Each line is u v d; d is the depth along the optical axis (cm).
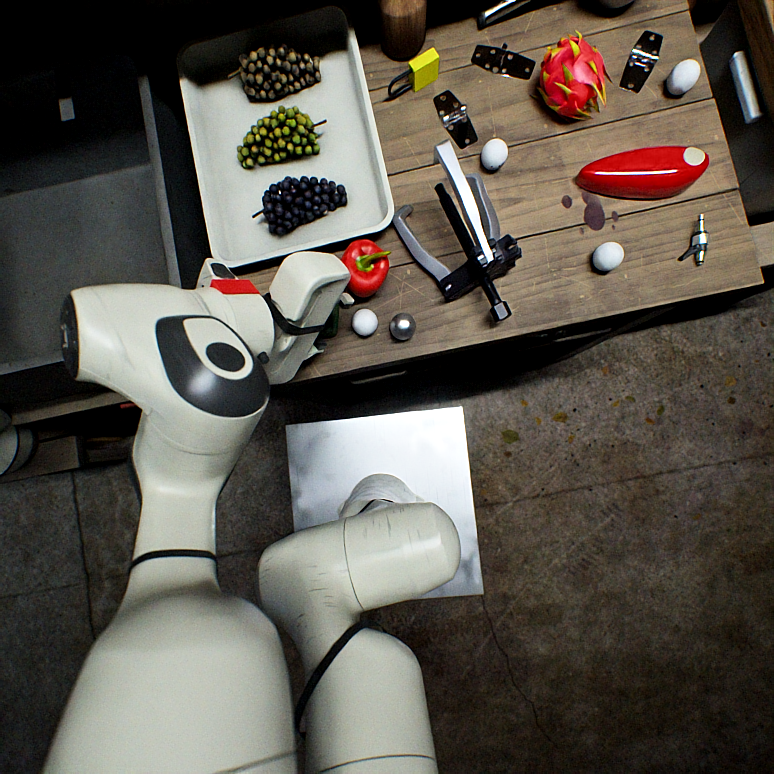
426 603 137.6
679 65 58.9
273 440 145.4
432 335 62.8
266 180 66.1
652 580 132.5
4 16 60.0
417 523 42.7
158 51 69.2
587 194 62.3
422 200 64.3
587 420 137.4
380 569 41.0
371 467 80.4
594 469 136.2
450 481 79.0
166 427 30.6
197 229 72.4
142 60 63.0
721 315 136.2
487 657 134.9
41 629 147.5
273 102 66.9
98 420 112.6
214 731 16.1
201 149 64.5
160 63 71.3
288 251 61.3
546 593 134.8
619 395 137.1
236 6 64.8
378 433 80.7
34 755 144.7
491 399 140.3
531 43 64.6
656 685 130.4
